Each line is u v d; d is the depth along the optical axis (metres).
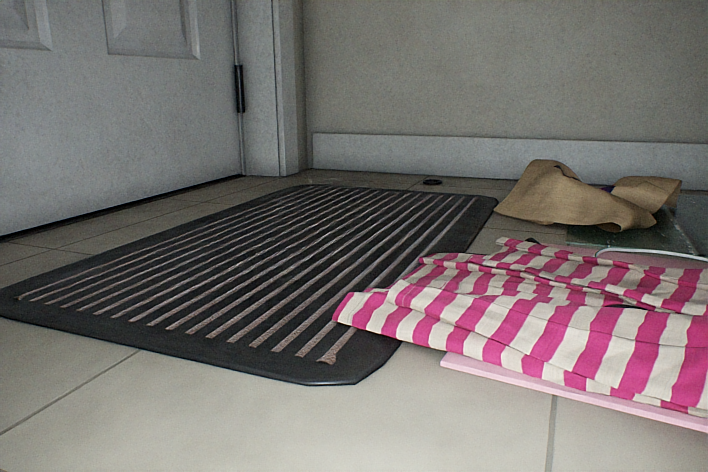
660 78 1.007
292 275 0.571
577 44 1.046
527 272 0.498
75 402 0.350
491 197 0.960
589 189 0.753
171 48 1.002
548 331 0.377
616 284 0.482
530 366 0.367
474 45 1.120
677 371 0.329
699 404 0.308
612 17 1.012
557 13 1.046
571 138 1.093
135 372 0.386
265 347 0.414
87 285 0.547
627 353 0.351
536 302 0.412
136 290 0.532
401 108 1.214
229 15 1.139
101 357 0.408
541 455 0.296
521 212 0.811
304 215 0.833
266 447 0.304
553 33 1.057
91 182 0.854
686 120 1.008
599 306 0.406
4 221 0.728
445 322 0.416
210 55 1.094
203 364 0.396
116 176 0.899
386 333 0.427
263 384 0.369
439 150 1.193
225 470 0.286
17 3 0.719
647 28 0.995
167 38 0.985
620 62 1.026
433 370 0.385
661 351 0.343
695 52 0.976
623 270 0.508
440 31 1.139
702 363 0.325
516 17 1.076
